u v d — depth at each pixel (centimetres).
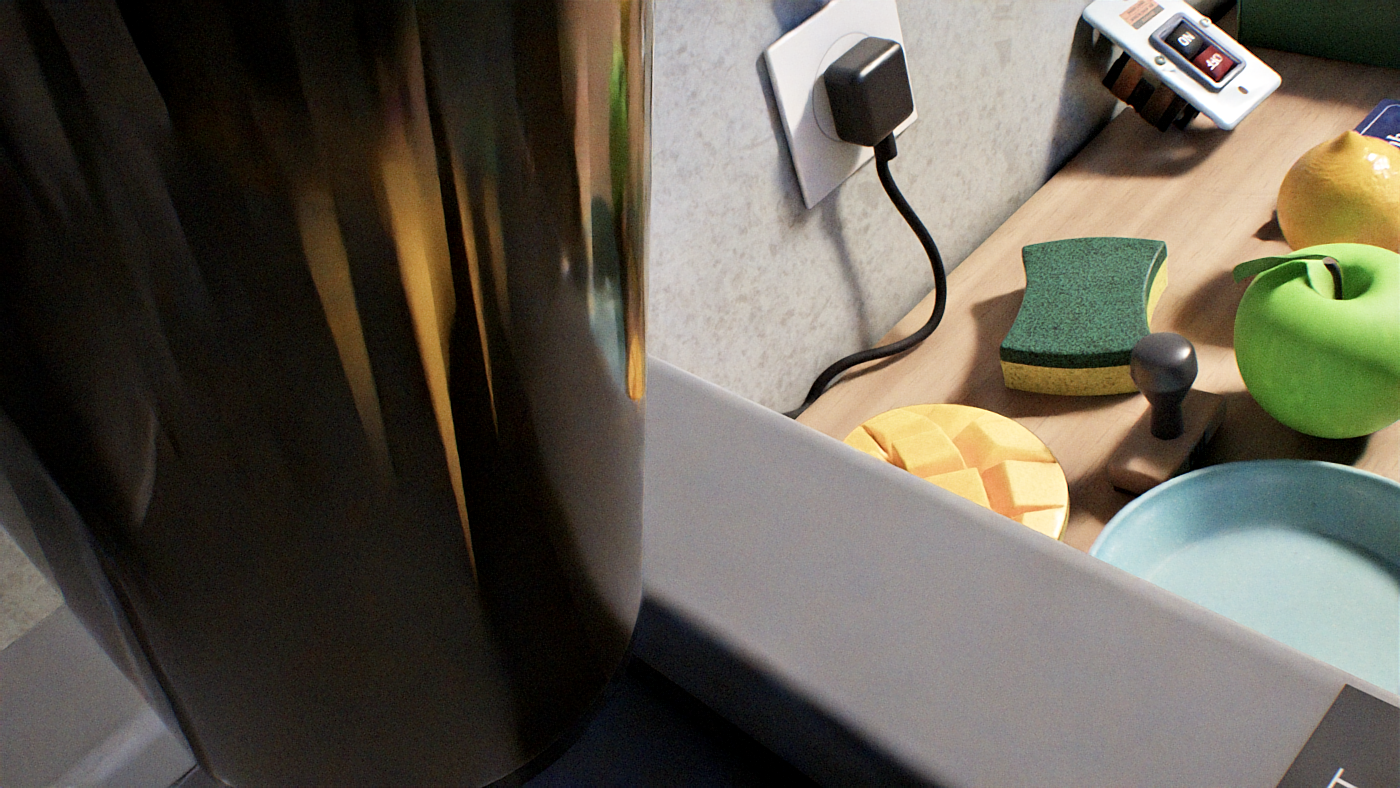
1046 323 59.1
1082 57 71.3
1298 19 73.2
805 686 22.6
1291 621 46.8
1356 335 47.4
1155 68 68.2
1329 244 51.2
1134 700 20.6
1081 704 20.8
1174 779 19.4
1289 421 51.1
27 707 27.8
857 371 64.5
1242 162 68.5
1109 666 21.2
